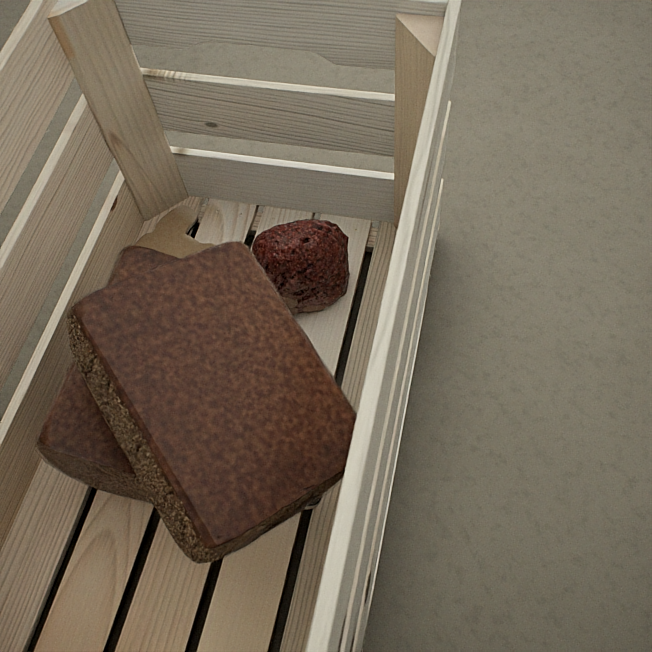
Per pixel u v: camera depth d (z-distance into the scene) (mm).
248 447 454
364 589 502
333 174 693
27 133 551
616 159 776
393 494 618
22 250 567
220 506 432
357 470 348
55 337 632
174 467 433
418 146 447
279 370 485
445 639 560
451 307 704
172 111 670
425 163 440
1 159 527
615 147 784
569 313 690
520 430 637
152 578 583
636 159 774
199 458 441
